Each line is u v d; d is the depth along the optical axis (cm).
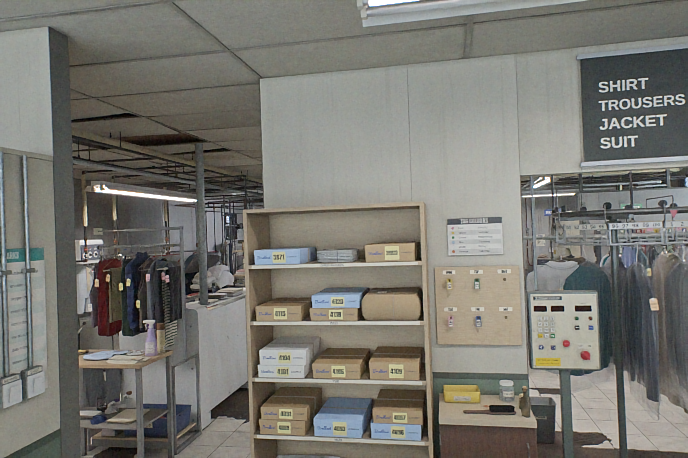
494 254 298.8
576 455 426.1
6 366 206.3
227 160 670.1
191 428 496.2
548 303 294.0
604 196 791.3
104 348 752.9
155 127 449.8
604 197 791.3
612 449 437.1
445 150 304.1
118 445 466.4
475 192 300.8
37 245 226.7
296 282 318.2
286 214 319.4
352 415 280.8
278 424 281.5
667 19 256.0
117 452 464.4
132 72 305.3
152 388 511.2
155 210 1021.0
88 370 469.9
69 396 242.0
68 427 240.8
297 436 278.9
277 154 323.7
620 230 699.4
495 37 270.0
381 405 278.4
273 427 282.1
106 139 446.4
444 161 304.2
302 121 320.6
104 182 588.8
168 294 475.9
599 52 285.6
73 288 246.7
